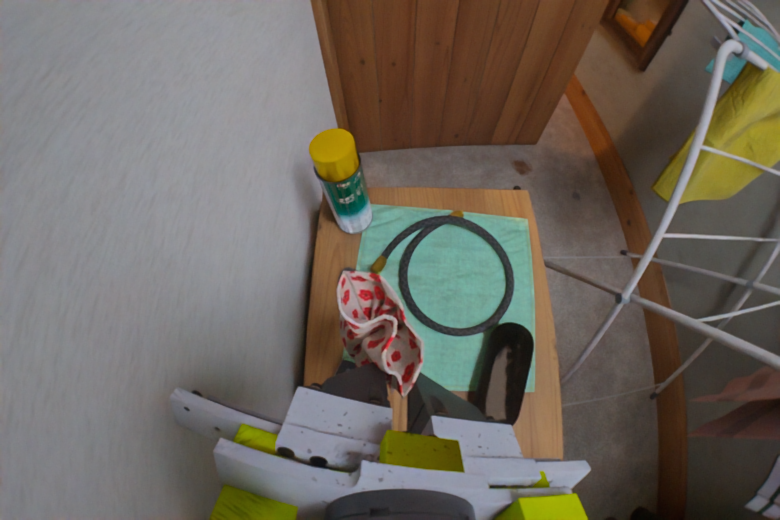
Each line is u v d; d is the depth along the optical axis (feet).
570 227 3.518
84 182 0.403
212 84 0.817
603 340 2.923
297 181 1.793
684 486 1.767
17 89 0.215
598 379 2.748
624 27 2.756
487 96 3.173
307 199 2.019
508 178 3.826
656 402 2.555
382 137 3.727
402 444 0.288
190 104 0.723
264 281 1.331
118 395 0.462
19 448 0.196
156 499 0.478
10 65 0.186
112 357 0.466
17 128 0.235
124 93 0.469
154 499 0.472
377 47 2.503
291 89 1.567
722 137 0.955
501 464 0.317
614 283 3.195
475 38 2.448
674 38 2.036
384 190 1.800
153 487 0.484
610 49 3.218
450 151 4.018
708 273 1.929
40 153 0.292
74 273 0.387
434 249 1.633
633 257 3.270
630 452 2.361
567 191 3.747
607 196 3.721
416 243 1.602
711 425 0.899
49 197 0.324
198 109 0.766
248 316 1.158
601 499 2.178
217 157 0.909
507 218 1.708
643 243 3.074
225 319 0.976
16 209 0.257
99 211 0.450
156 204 0.632
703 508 1.415
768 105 0.670
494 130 3.734
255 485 0.256
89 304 0.420
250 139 1.142
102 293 0.458
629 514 2.038
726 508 1.154
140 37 0.468
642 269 1.308
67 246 0.371
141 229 0.582
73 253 0.386
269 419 0.351
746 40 0.758
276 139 1.422
